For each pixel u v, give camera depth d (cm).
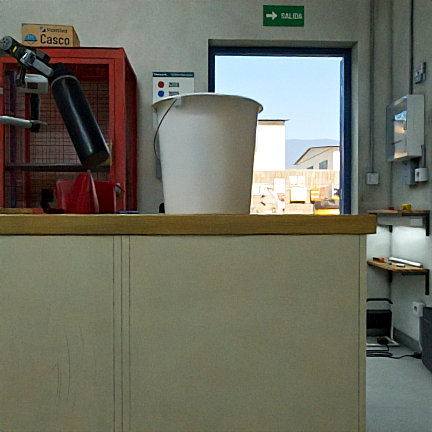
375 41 309.7
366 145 310.4
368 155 310.5
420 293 270.6
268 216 85.2
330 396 86.3
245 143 98.2
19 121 142.5
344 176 324.3
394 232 306.3
